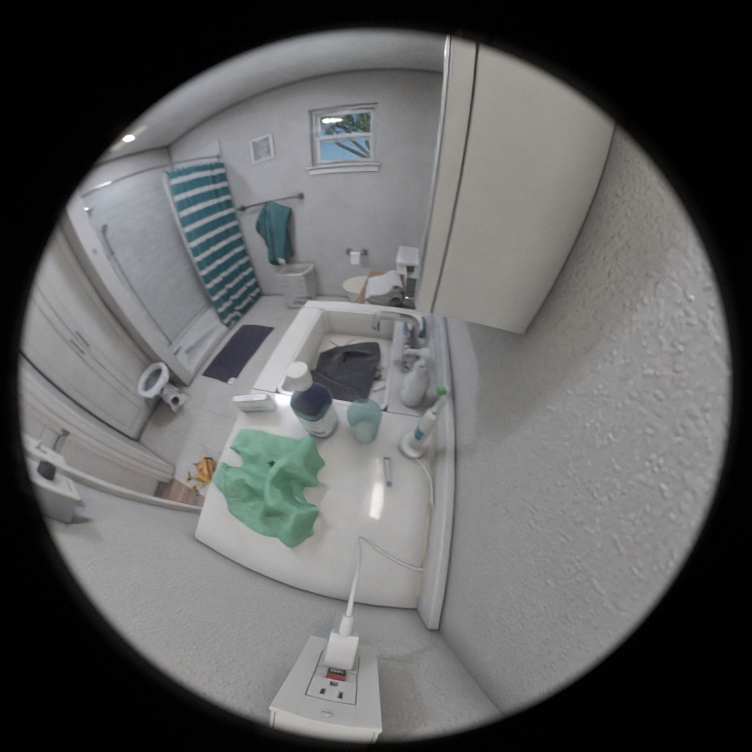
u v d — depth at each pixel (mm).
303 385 321
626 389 65
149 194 747
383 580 290
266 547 312
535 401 163
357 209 1497
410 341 572
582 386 105
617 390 73
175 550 194
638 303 52
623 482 55
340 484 407
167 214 1105
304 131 849
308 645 88
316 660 70
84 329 515
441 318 600
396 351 639
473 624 120
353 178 1245
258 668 55
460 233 127
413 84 458
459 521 267
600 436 82
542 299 151
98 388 706
